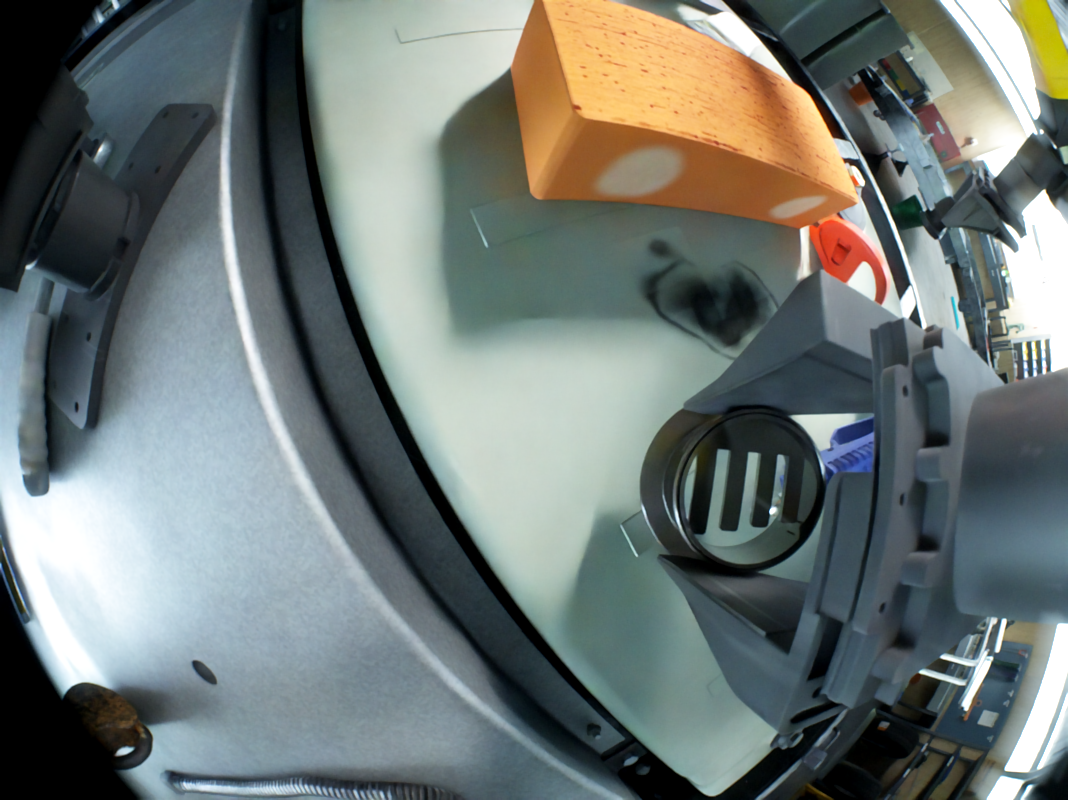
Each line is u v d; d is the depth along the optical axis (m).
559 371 0.170
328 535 0.117
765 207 0.214
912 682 1.945
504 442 0.158
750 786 0.219
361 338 0.200
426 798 0.092
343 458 0.174
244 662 0.082
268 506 0.107
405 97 0.146
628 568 0.176
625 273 0.189
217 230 0.100
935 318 2.222
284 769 0.066
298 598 0.106
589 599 0.166
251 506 0.103
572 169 0.147
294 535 0.110
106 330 0.060
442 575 0.204
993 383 0.053
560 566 0.162
